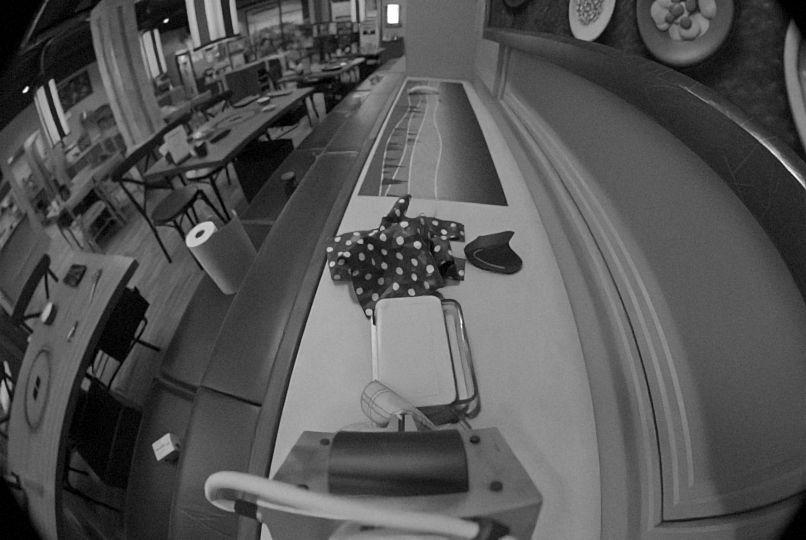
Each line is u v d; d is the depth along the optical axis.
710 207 0.154
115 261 0.679
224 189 2.269
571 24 0.263
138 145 1.928
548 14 0.322
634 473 0.197
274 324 0.466
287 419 0.320
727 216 0.132
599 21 0.197
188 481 0.260
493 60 1.005
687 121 0.114
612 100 0.296
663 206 0.226
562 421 0.319
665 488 0.132
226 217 1.870
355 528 0.071
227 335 0.446
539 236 0.567
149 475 0.439
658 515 0.119
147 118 1.890
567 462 0.279
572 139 0.441
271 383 0.349
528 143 0.615
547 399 0.343
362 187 0.668
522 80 0.681
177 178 2.552
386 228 0.445
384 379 0.313
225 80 3.824
